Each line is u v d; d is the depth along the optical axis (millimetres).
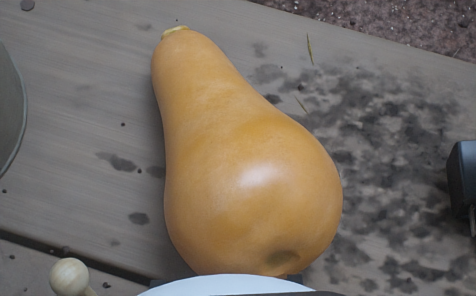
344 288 412
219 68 406
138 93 446
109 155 437
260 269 374
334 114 438
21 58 454
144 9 461
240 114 379
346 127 436
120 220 426
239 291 232
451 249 416
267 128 371
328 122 437
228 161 361
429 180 426
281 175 360
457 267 413
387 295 411
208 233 363
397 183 426
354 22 1320
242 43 453
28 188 433
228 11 458
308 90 442
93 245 423
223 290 233
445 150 430
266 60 449
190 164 371
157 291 240
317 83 444
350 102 440
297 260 377
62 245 424
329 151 432
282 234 363
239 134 369
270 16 457
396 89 441
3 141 422
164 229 424
